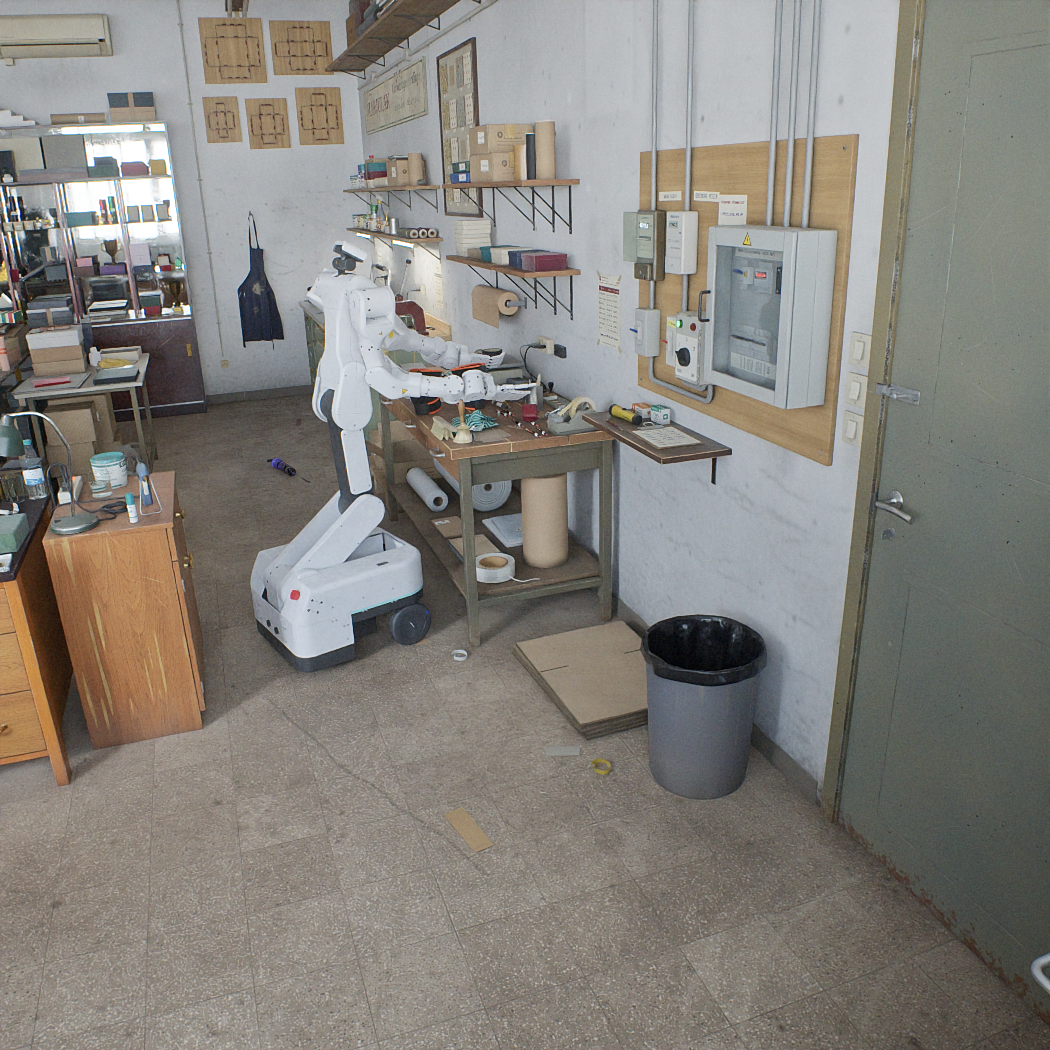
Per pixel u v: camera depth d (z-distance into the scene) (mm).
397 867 2463
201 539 4863
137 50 6919
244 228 7629
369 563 3518
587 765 2879
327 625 3378
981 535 1910
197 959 2167
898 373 2078
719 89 2576
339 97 7524
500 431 3504
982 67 1715
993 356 1809
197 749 3014
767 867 2417
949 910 2160
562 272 3692
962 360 1889
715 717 2572
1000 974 2019
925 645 2123
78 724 3170
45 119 6857
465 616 3905
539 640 3513
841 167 2119
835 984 2045
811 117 2166
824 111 2169
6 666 2654
